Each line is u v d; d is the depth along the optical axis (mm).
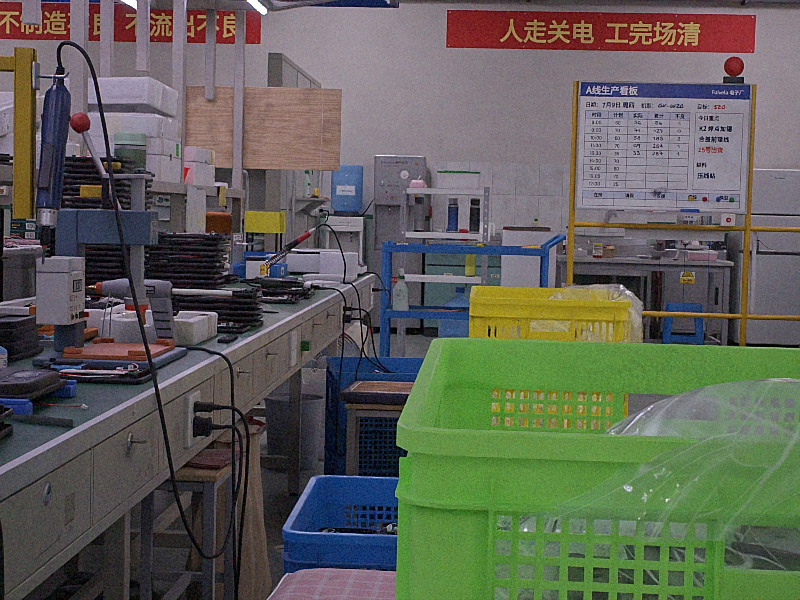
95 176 3285
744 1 11466
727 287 9568
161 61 11967
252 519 3420
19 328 2404
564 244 10193
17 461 1457
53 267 2308
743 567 1438
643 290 11769
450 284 11378
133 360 2316
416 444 920
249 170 11977
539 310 3730
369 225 11941
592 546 920
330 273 5513
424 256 11928
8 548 1428
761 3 11621
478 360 1594
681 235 8341
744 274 8295
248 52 11915
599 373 1587
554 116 11785
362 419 4640
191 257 3526
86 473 1704
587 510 908
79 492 1676
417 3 11799
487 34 11774
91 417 1776
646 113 8258
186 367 2356
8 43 12041
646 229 8351
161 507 4702
